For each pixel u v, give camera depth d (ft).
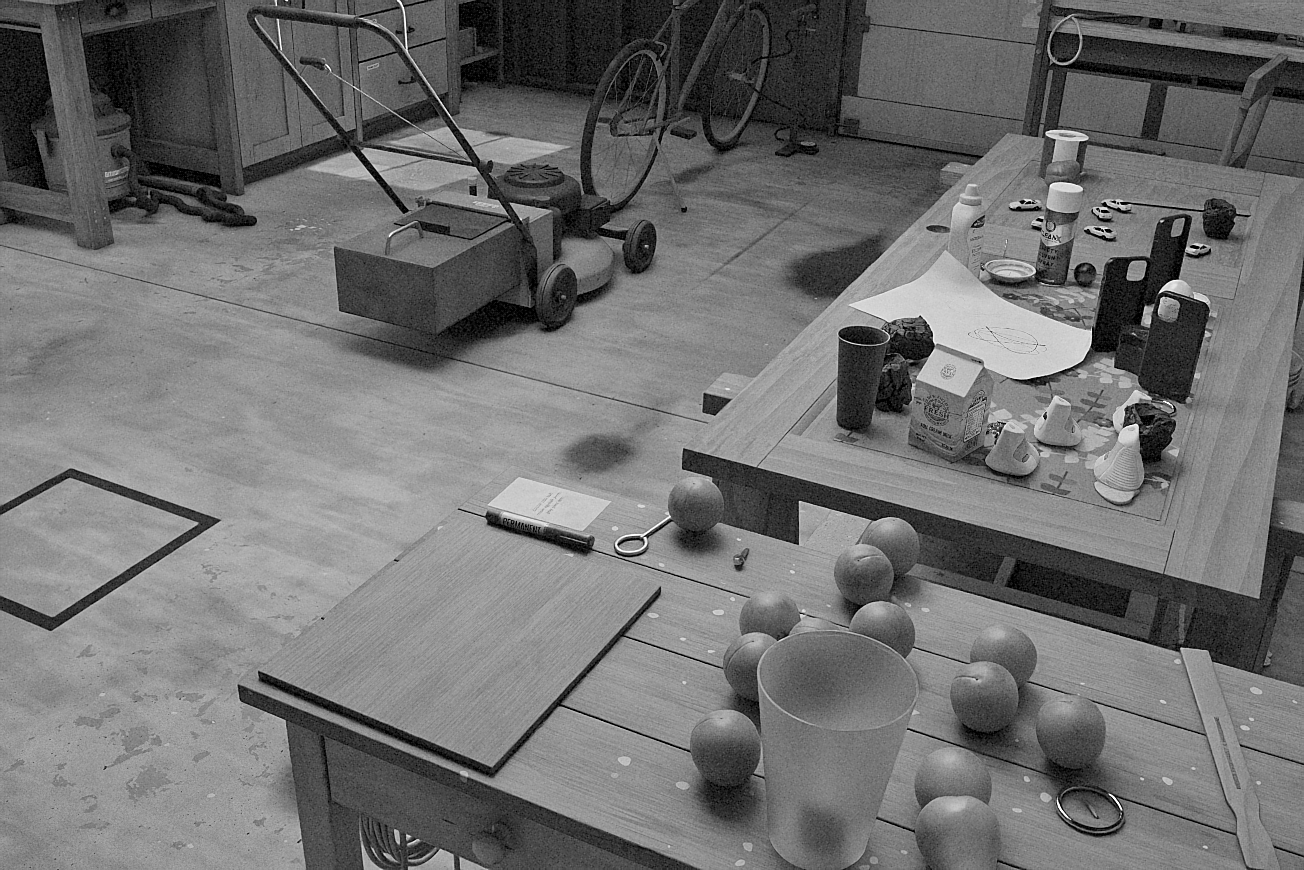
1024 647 4.019
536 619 4.342
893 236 16.092
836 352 6.961
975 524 5.435
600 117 20.873
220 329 12.948
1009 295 7.871
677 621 4.406
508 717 3.897
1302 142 17.330
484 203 13.138
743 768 3.595
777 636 4.135
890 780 3.745
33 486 10.133
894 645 4.083
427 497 10.177
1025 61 18.552
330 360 12.372
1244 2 12.514
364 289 12.001
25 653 8.278
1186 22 12.962
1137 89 18.018
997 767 3.805
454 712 3.910
